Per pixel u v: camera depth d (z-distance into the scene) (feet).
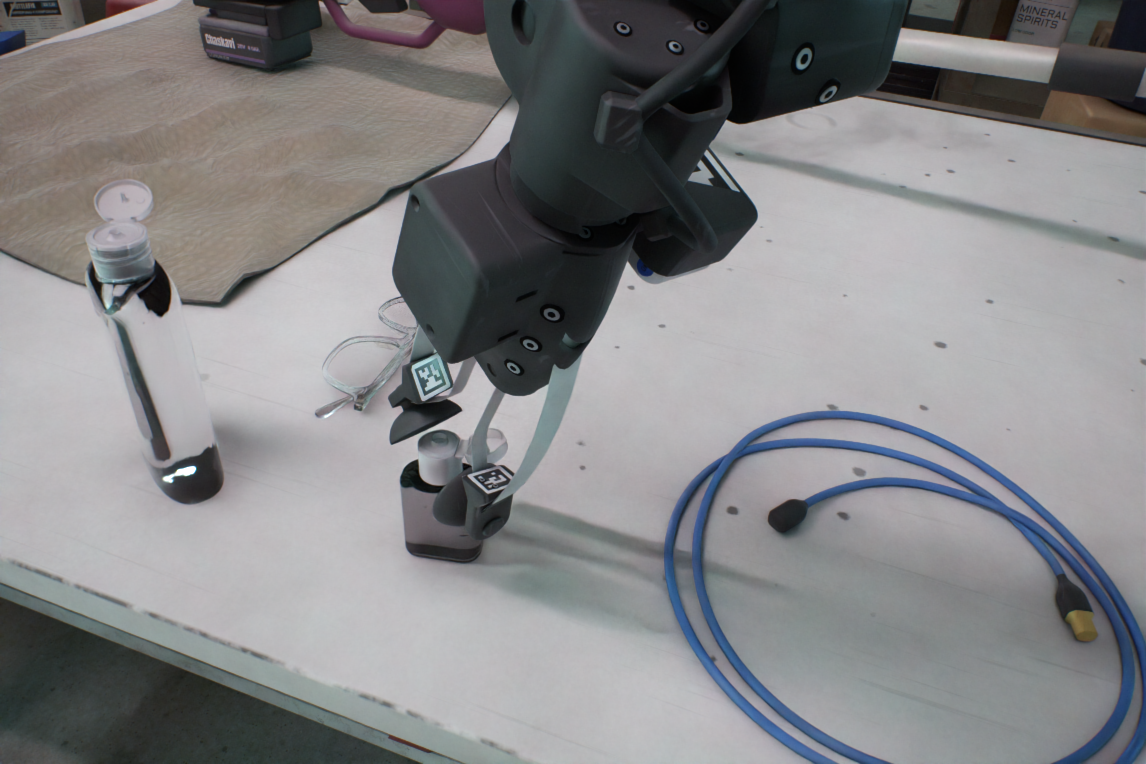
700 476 1.826
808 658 1.516
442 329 0.928
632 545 1.692
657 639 1.529
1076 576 1.696
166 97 3.201
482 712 1.402
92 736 3.960
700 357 2.180
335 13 3.261
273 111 3.153
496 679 1.450
